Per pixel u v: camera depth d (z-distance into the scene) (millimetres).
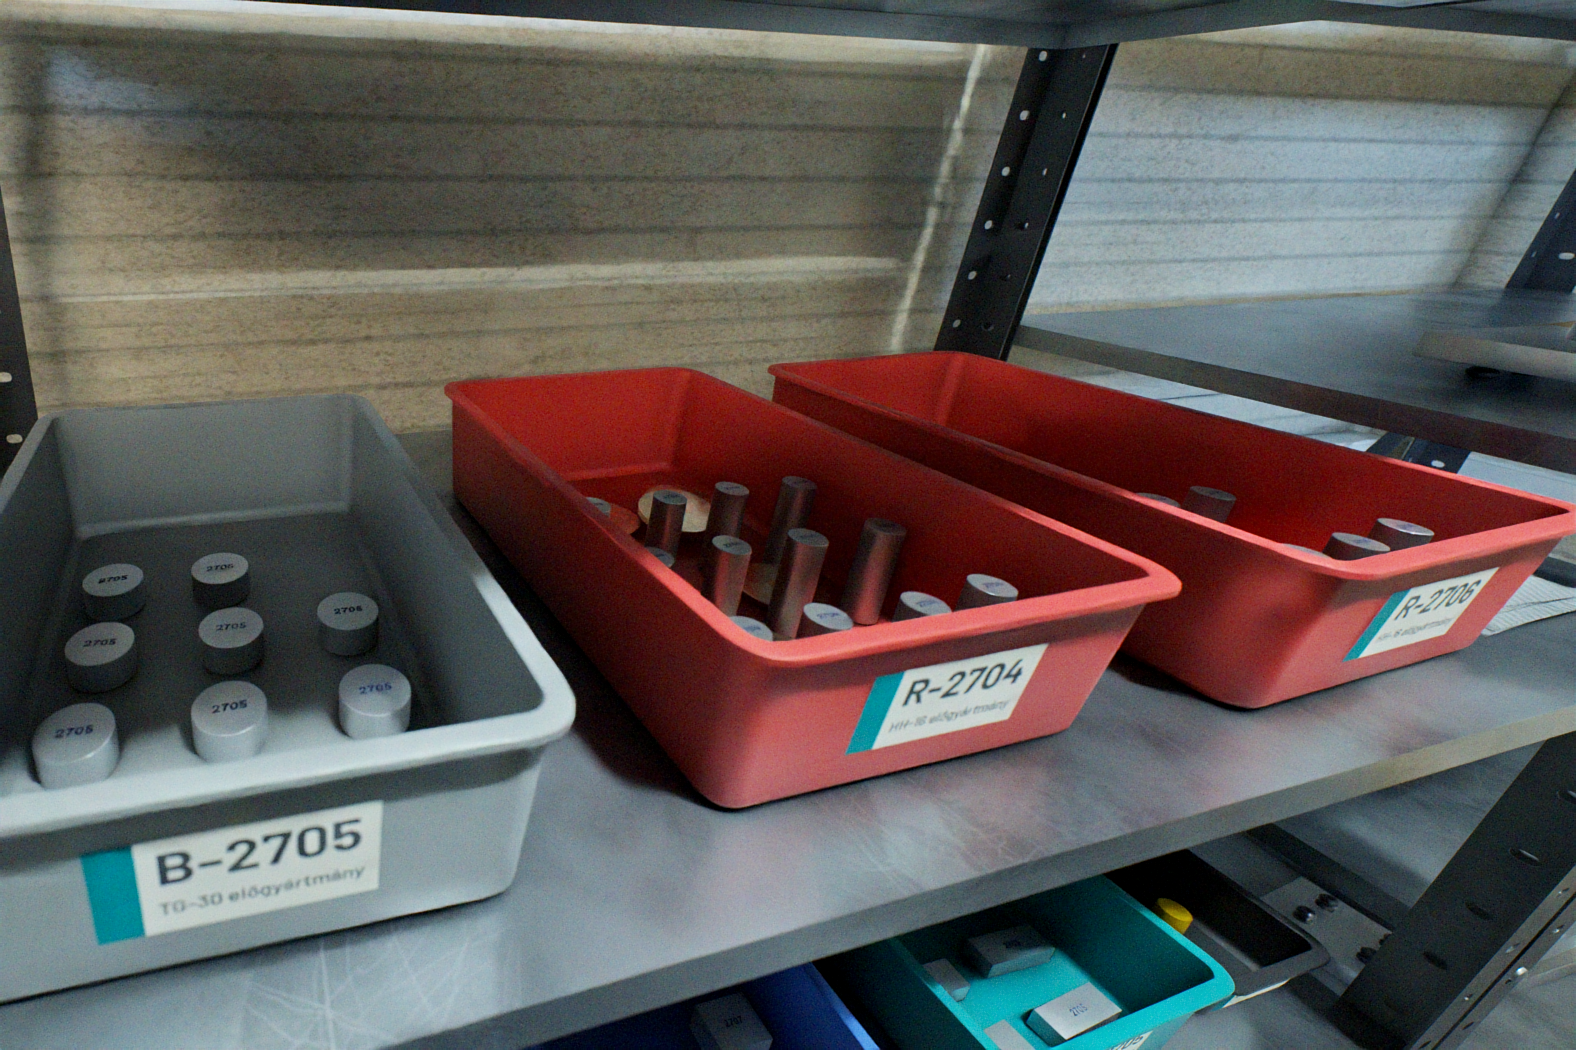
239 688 310
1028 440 560
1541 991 833
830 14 602
